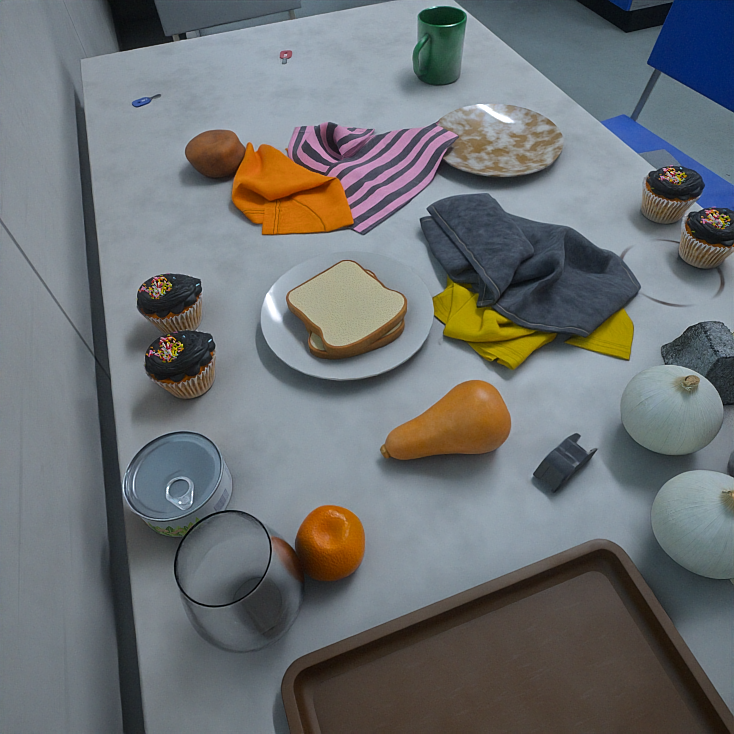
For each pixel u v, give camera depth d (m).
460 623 0.442
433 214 0.716
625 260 0.691
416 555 0.479
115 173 0.846
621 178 0.792
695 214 0.654
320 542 0.444
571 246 0.663
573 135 0.863
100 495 0.560
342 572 0.445
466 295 0.650
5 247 0.515
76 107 1.077
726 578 0.425
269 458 0.541
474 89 0.961
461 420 0.494
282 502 0.513
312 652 0.418
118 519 0.590
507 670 0.421
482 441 0.495
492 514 0.499
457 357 0.608
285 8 1.603
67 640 0.403
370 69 1.019
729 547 0.406
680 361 0.577
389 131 0.890
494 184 0.795
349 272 0.649
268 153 0.825
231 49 1.090
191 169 0.845
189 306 0.612
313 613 0.454
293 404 0.578
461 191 0.788
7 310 0.476
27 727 0.325
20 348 0.479
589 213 0.748
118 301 0.679
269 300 0.646
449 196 0.723
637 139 1.367
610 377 0.584
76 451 0.532
